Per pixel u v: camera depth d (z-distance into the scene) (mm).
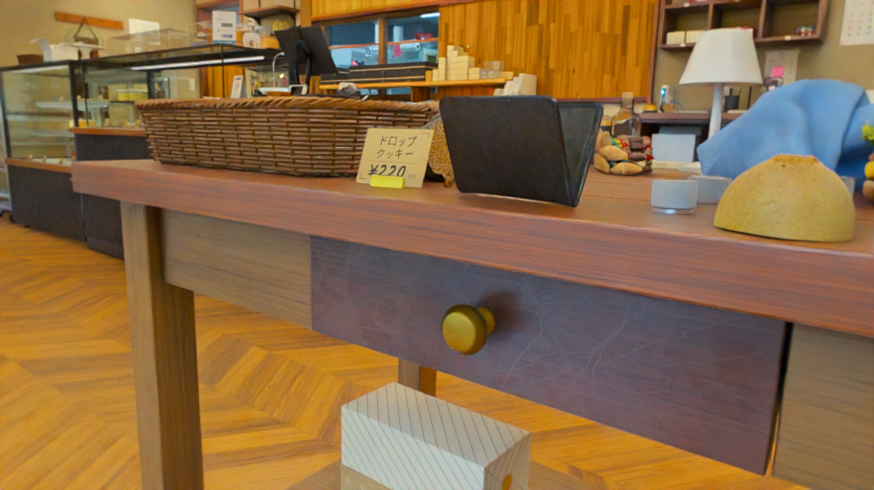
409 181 455
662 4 3266
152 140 665
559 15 3829
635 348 351
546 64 3927
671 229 287
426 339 449
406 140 465
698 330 328
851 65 2982
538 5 3906
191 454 743
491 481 712
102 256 3542
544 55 3927
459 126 400
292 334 2288
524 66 4025
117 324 2356
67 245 3833
